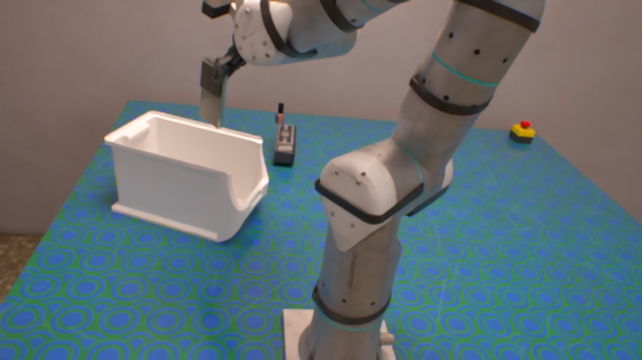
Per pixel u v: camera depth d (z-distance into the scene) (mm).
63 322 900
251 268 1099
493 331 1026
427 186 723
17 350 835
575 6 1911
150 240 1137
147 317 937
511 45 578
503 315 1073
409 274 1154
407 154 709
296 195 1395
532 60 2009
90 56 1805
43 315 907
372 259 725
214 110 1119
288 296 1037
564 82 2077
